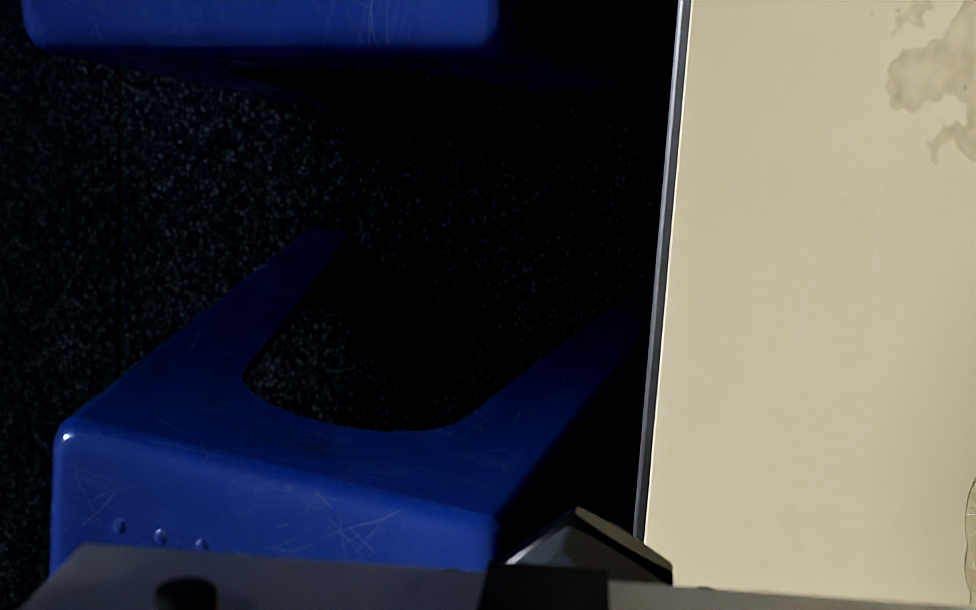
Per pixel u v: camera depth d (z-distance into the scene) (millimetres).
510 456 804
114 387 812
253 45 692
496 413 861
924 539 411
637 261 1138
